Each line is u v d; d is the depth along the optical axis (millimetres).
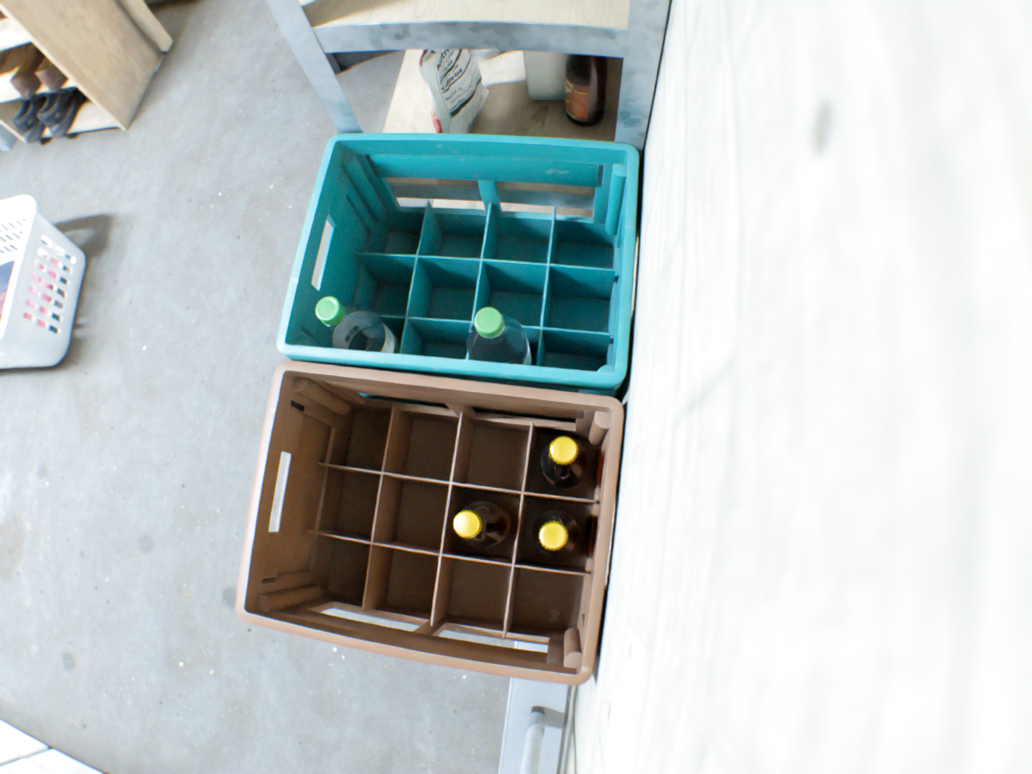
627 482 550
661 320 424
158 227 1393
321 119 1430
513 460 889
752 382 179
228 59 1519
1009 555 56
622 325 647
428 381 656
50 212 1447
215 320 1316
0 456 1277
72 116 1457
